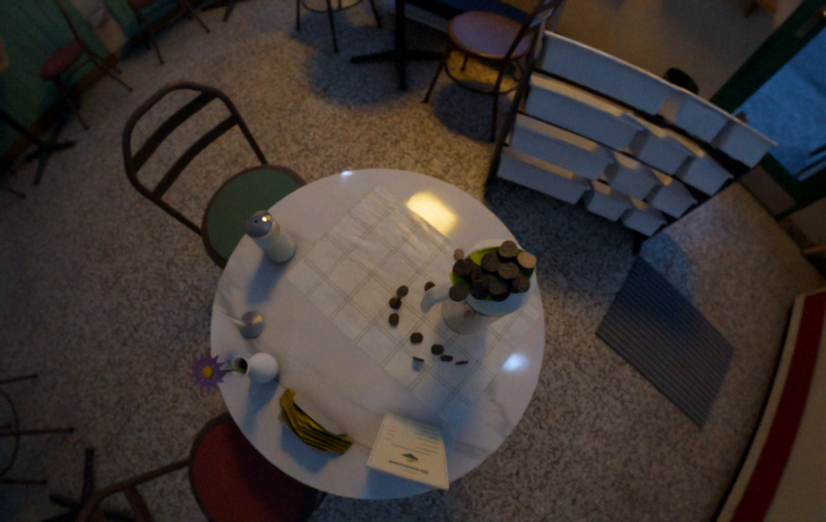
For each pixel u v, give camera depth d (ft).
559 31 6.153
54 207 5.051
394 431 1.603
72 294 4.469
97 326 4.312
